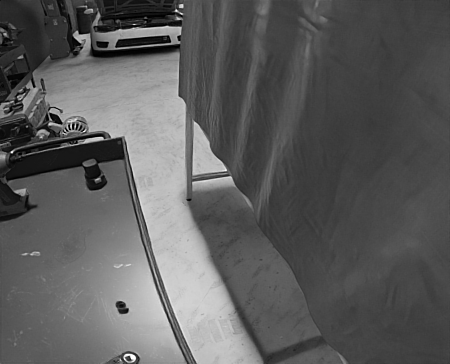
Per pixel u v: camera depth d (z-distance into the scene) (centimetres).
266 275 126.3
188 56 80.5
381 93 22.1
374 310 27.3
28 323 36.8
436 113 16.9
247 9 38.5
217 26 53.6
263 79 41.7
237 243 139.5
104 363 33.3
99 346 36.6
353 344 32.0
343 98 26.8
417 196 21.2
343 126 28.5
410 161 21.3
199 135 212.1
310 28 26.8
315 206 38.3
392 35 17.4
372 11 17.8
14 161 47.2
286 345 98.5
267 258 133.8
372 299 27.7
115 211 60.4
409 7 15.2
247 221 151.1
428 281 19.6
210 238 140.4
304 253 44.7
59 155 66.3
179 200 158.6
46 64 383.5
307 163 36.9
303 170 38.2
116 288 46.3
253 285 121.7
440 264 18.4
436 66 15.3
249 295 117.6
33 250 49.4
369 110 24.4
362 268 29.8
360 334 29.9
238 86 53.0
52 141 67.9
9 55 149.1
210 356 93.0
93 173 61.7
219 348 96.3
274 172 46.1
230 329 103.9
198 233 142.2
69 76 317.8
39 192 62.2
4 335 34.2
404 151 21.8
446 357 18.9
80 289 44.8
